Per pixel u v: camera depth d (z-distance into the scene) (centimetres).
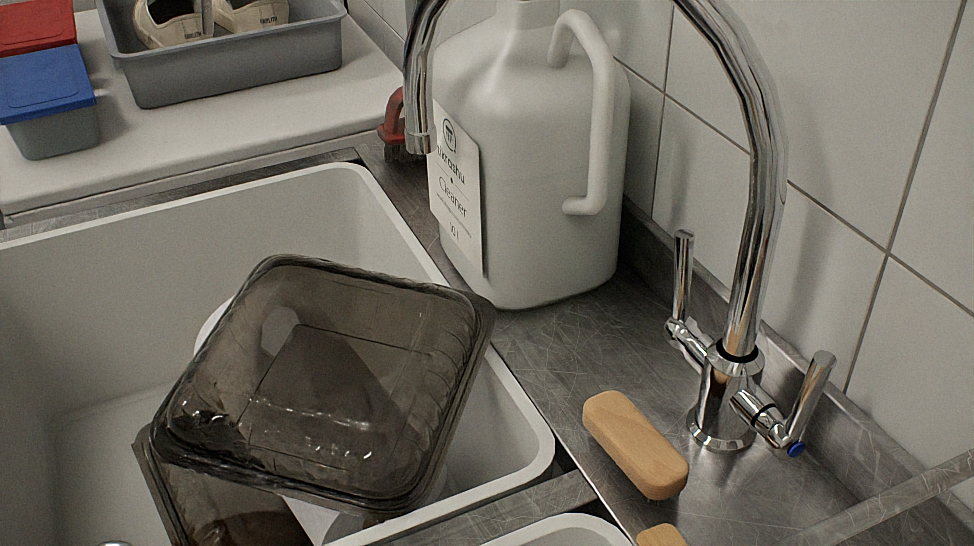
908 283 54.7
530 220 73.4
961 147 48.5
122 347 99.9
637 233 81.5
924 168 51.2
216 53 111.5
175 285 98.8
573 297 81.3
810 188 60.6
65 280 92.9
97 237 92.0
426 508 62.4
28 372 95.8
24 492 82.2
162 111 112.2
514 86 68.0
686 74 70.1
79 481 94.1
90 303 95.5
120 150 104.4
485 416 78.3
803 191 61.6
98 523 89.8
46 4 124.1
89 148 105.0
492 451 78.9
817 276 62.4
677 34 69.7
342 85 117.1
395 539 61.3
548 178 71.6
